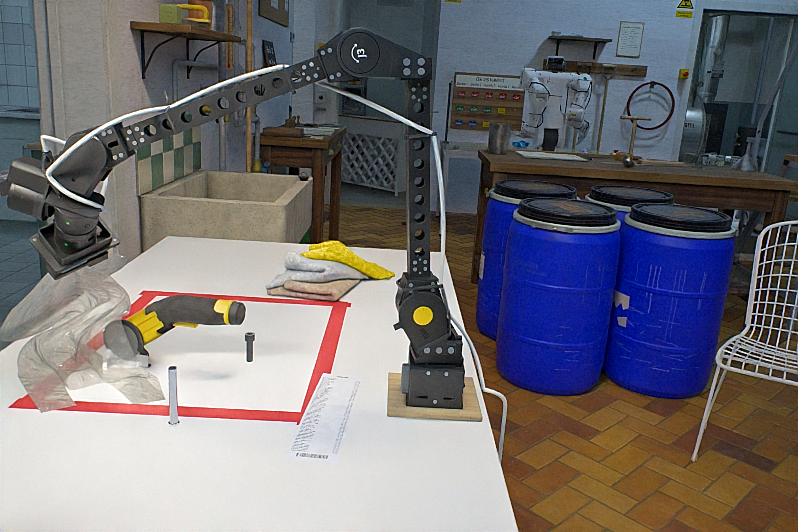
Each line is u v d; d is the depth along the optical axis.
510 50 6.620
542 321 2.911
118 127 0.955
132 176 2.358
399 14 10.134
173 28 2.255
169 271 1.733
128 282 1.627
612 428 2.752
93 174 0.936
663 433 2.739
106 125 0.883
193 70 2.949
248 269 1.795
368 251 2.057
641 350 3.013
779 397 3.142
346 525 0.804
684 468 2.493
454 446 0.993
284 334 1.371
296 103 6.727
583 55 6.624
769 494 2.363
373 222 6.306
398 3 10.087
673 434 2.736
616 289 3.108
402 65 0.950
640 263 2.959
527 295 2.928
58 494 0.827
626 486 2.355
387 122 7.677
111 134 0.936
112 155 0.944
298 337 1.360
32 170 0.939
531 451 2.540
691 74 6.652
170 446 0.945
